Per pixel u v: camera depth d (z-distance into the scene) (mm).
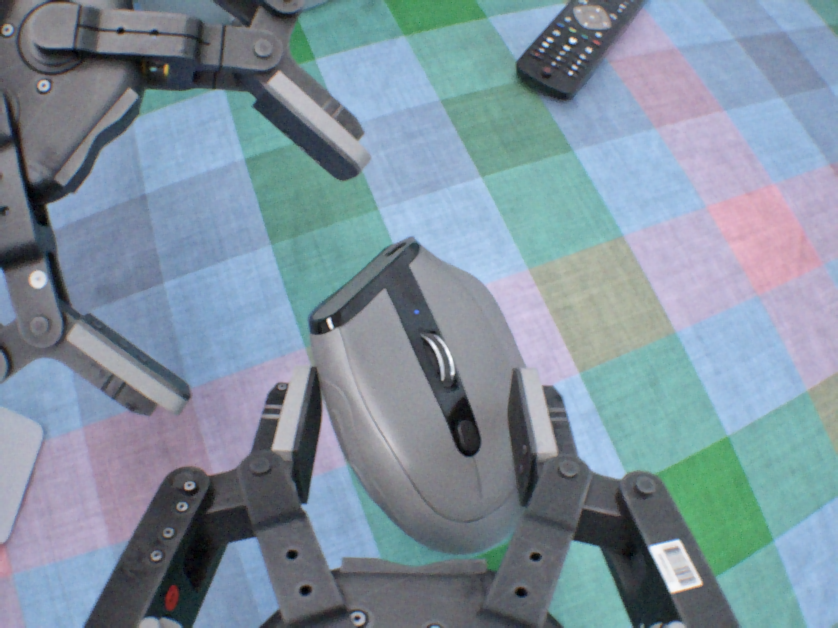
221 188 386
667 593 112
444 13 455
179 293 357
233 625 289
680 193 401
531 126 415
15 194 125
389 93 421
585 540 143
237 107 412
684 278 376
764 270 382
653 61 448
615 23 433
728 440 337
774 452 335
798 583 305
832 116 444
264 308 356
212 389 336
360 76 426
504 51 442
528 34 451
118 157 393
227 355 344
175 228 374
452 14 455
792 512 321
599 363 352
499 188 394
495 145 407
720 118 430
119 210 377
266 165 394
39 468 312
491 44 444
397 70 429
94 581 291
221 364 342
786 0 502
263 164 394
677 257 381
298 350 347
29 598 284
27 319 133
